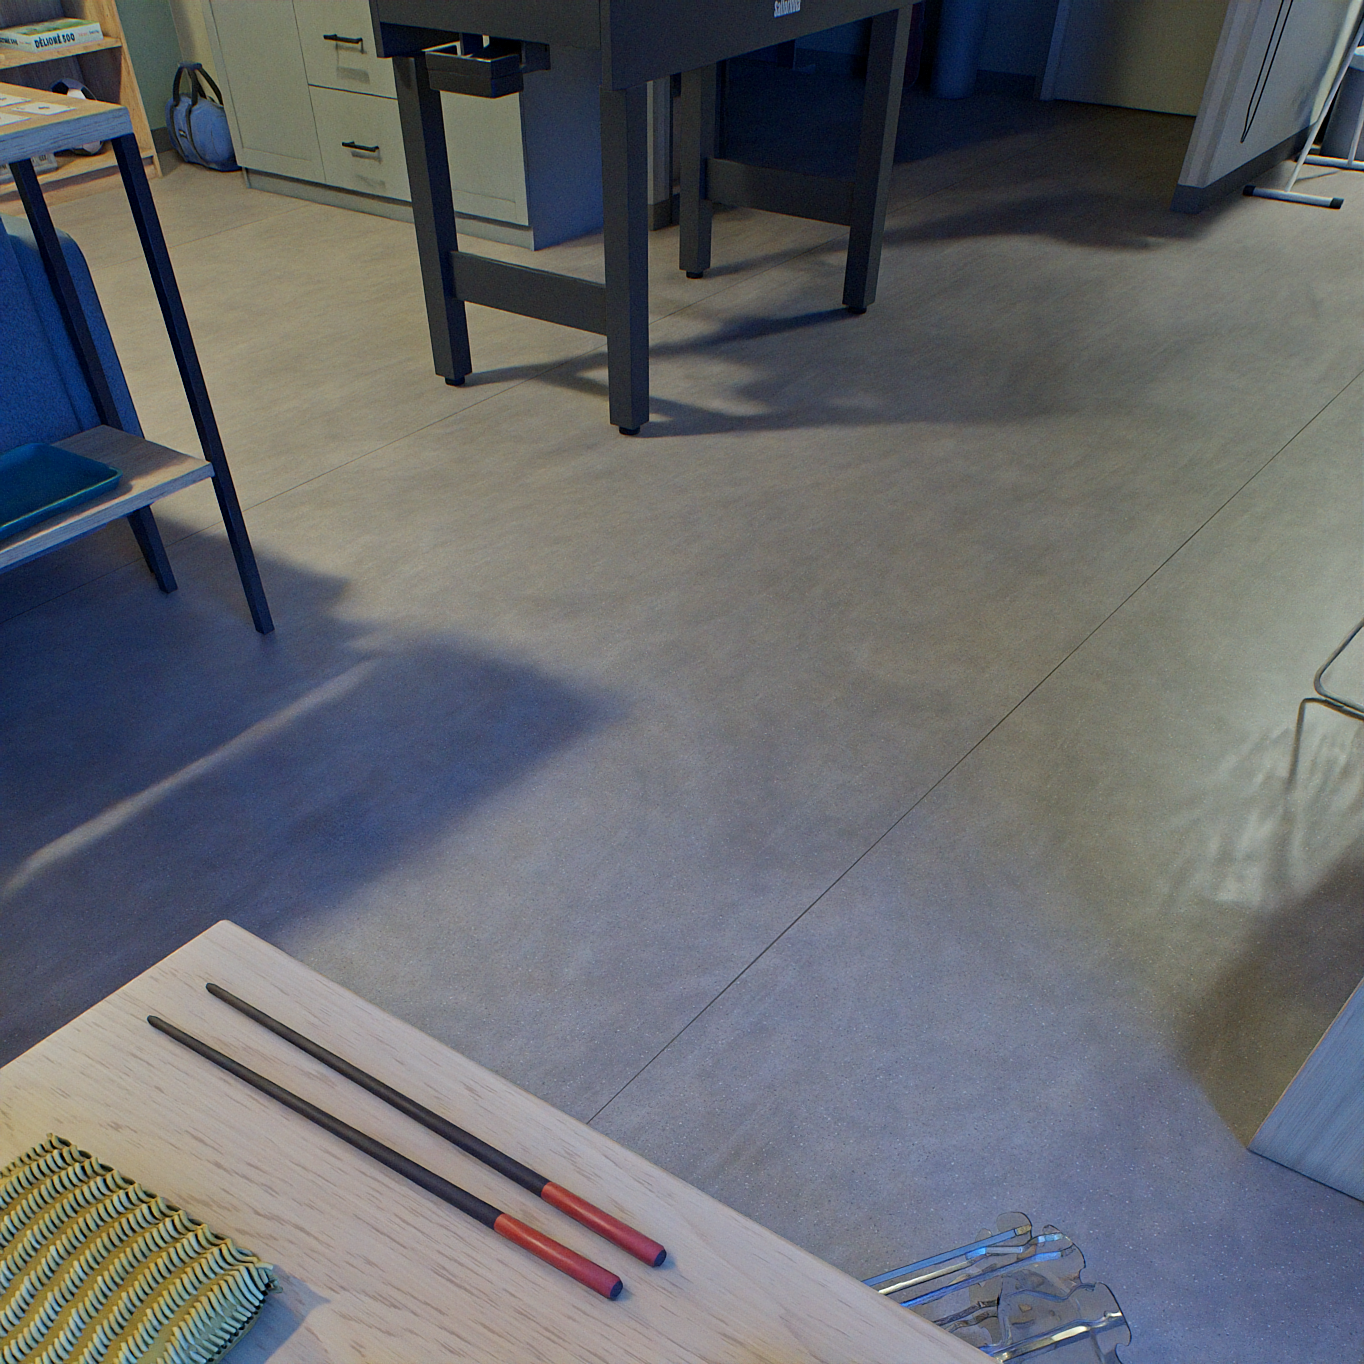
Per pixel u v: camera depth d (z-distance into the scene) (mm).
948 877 1866
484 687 2237
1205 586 2451
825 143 4835
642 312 2772
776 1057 1627
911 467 2839
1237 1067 1605
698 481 2803
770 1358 332
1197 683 2216
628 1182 372
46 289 2063
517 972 1740
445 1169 376
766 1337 337
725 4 2516
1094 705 2173
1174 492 2735
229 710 2197
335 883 1875
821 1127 1547
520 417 3061
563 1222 363
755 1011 1683
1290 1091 1411
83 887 1876
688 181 3552
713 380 3207
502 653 2315
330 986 430
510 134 3719
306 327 3513
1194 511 2672
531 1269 352
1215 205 4205
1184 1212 1455
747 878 1871
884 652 2300
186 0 4578
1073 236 3993
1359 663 2254
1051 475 2801
